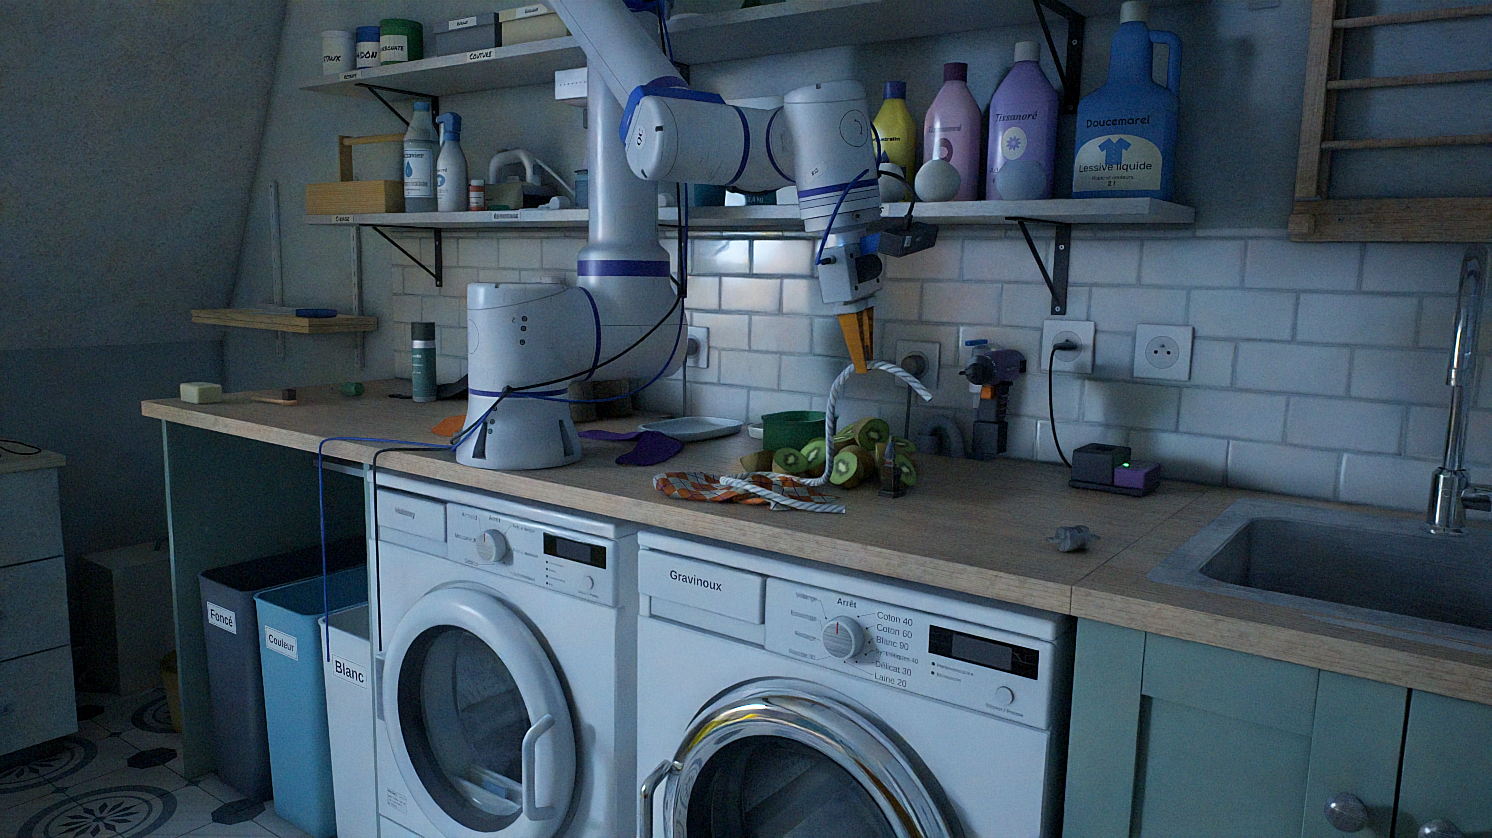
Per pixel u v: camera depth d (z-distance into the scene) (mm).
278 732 2223
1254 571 1384
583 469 1618
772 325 2041
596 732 1549
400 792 1872
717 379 2137
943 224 1807
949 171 1541
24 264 2746
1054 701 1129
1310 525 1365
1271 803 1005
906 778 1203
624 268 1682
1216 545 1232
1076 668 1098
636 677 1550
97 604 2898
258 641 2268
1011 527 1308
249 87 2944
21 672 2406
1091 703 1092
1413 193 1399
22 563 2392
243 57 2887
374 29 2395
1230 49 1512
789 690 1301
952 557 1167
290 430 1924
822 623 1280
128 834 2193
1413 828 928
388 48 2326
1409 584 1303
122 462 3098
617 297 1687
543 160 2368
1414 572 1299
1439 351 1401
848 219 1236
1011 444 1775
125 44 2649
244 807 2311
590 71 1686
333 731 2088
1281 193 1493
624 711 1535
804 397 2015
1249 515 1389
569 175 2325
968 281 1791
